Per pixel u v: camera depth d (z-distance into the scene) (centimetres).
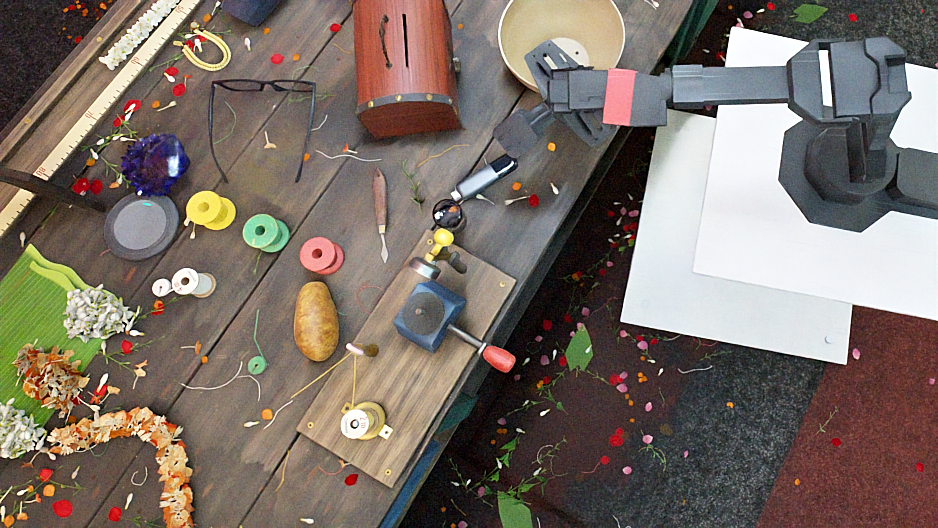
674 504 167.8
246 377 102.8
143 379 101.4
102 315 101.1
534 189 115.2
